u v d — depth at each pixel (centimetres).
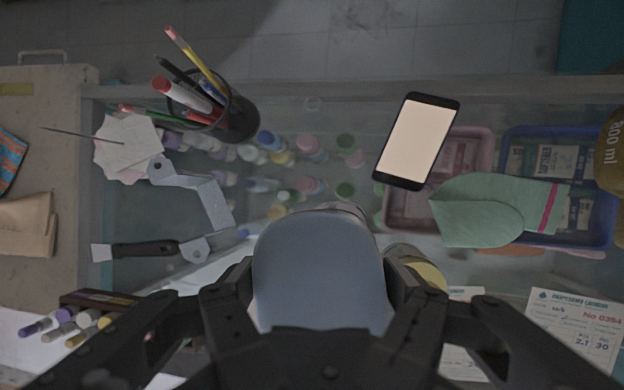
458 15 116.8
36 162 54.3
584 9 97.6
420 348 6.5
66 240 53.8
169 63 27.0
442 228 33.7
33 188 54.8
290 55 132.7
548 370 6.4
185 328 10.0
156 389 160.0
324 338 7.7
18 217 54.3
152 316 8.7
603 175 29.9
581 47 97.3
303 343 7.5
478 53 116.0
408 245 33.0
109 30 153.2
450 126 33.0
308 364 6.7
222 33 139.4
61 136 52.6
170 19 145.0
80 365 6.6
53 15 160.6
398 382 5.2
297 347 7.3
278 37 133.5
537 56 111.6
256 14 135.1
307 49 130.9
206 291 10.4
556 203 31.7
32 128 54.0
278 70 134.4
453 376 35.3
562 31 107.8
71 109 51.8
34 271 56.0
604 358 31.8
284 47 133.1
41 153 53.9
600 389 5.8
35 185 54.7
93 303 41.5
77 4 156.7
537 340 7.4
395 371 5.5
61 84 52.0
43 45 163.3
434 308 9.0
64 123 52.3
